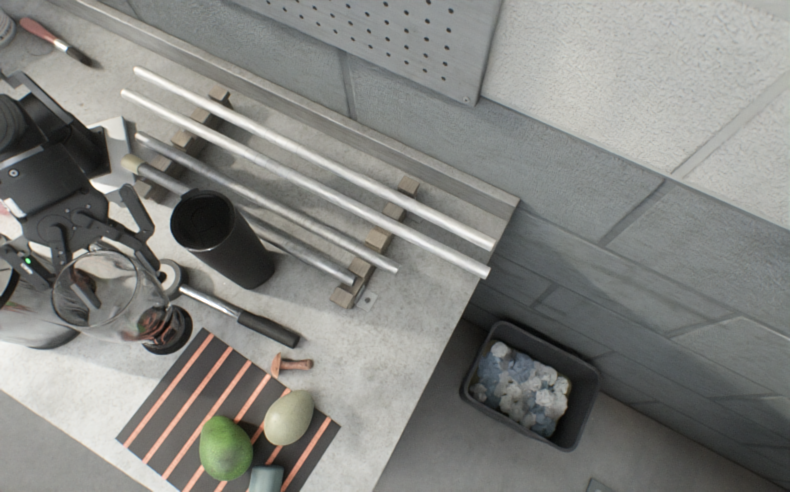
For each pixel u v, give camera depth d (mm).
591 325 1071
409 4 489
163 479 666
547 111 548
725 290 684
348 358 719
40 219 482
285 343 706
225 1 683
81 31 936
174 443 679
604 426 1505
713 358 897
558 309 1088
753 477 1452
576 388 1357
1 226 797
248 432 683
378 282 759
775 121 416
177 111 871
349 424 688
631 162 554
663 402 1303
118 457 676
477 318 1527
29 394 706
